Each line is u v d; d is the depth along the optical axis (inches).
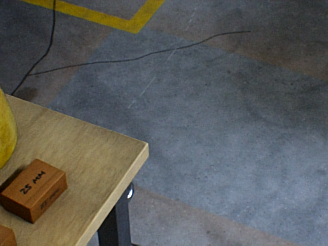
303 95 89.45
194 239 76.39
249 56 94.07
